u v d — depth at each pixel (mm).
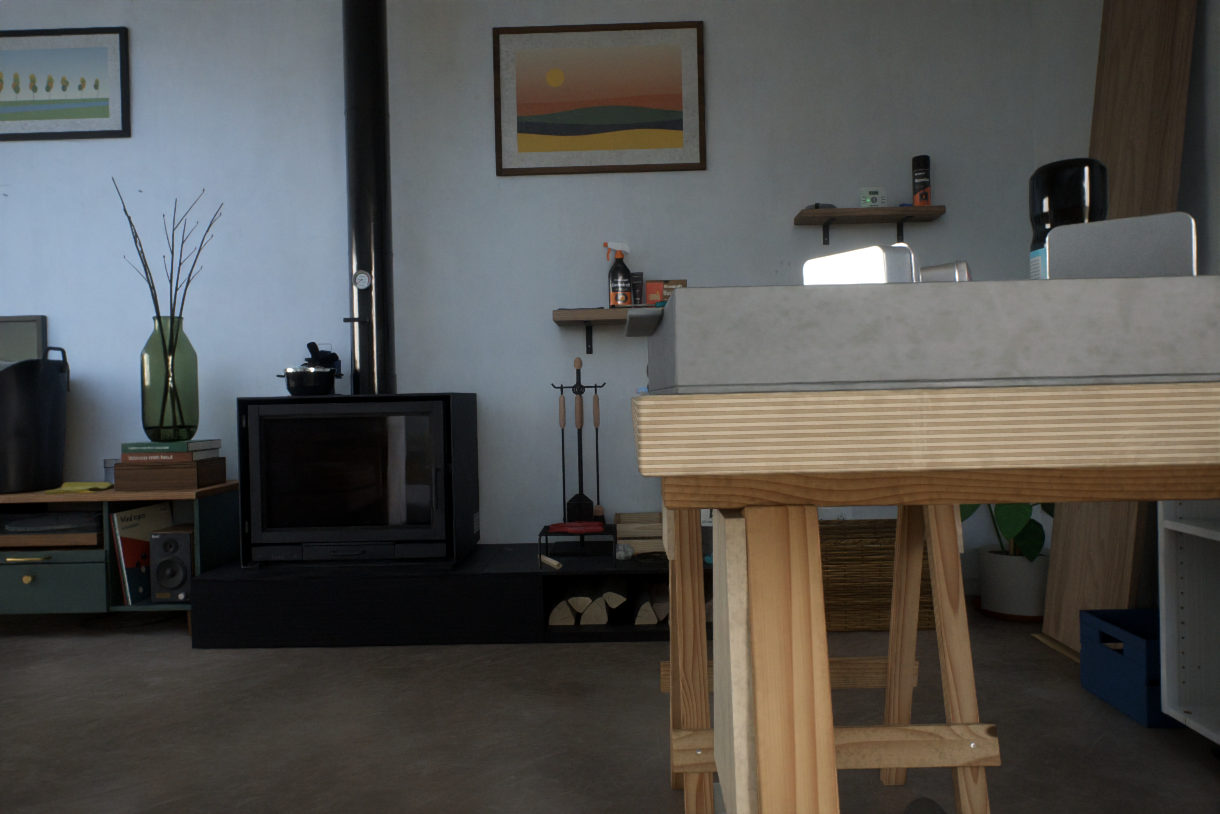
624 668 2306
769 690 459
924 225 3040
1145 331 297
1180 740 1756
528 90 3052
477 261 3074
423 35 3072
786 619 467
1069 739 1773
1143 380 298
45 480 2822
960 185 3036
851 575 2592
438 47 3072
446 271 3077
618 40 3045
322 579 2569
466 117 3071
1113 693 1944
